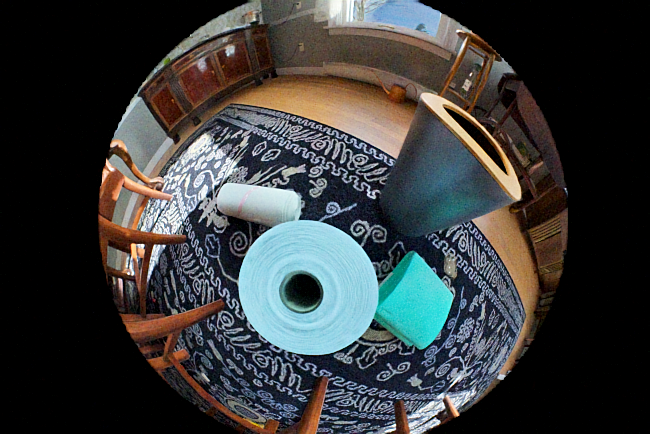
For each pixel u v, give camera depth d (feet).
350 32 1.222
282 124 1.776
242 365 0.652
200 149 1.716
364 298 0.543
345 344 0.462
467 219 0.553
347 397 0.559
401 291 0.790
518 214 1.386
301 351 0.440
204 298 0.895
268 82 3.143
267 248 0.616
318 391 0.500
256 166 1.457
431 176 0.533
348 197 1.315
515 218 1.335
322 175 1.401
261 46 1.646
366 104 2.116
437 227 0.790
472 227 1.226
